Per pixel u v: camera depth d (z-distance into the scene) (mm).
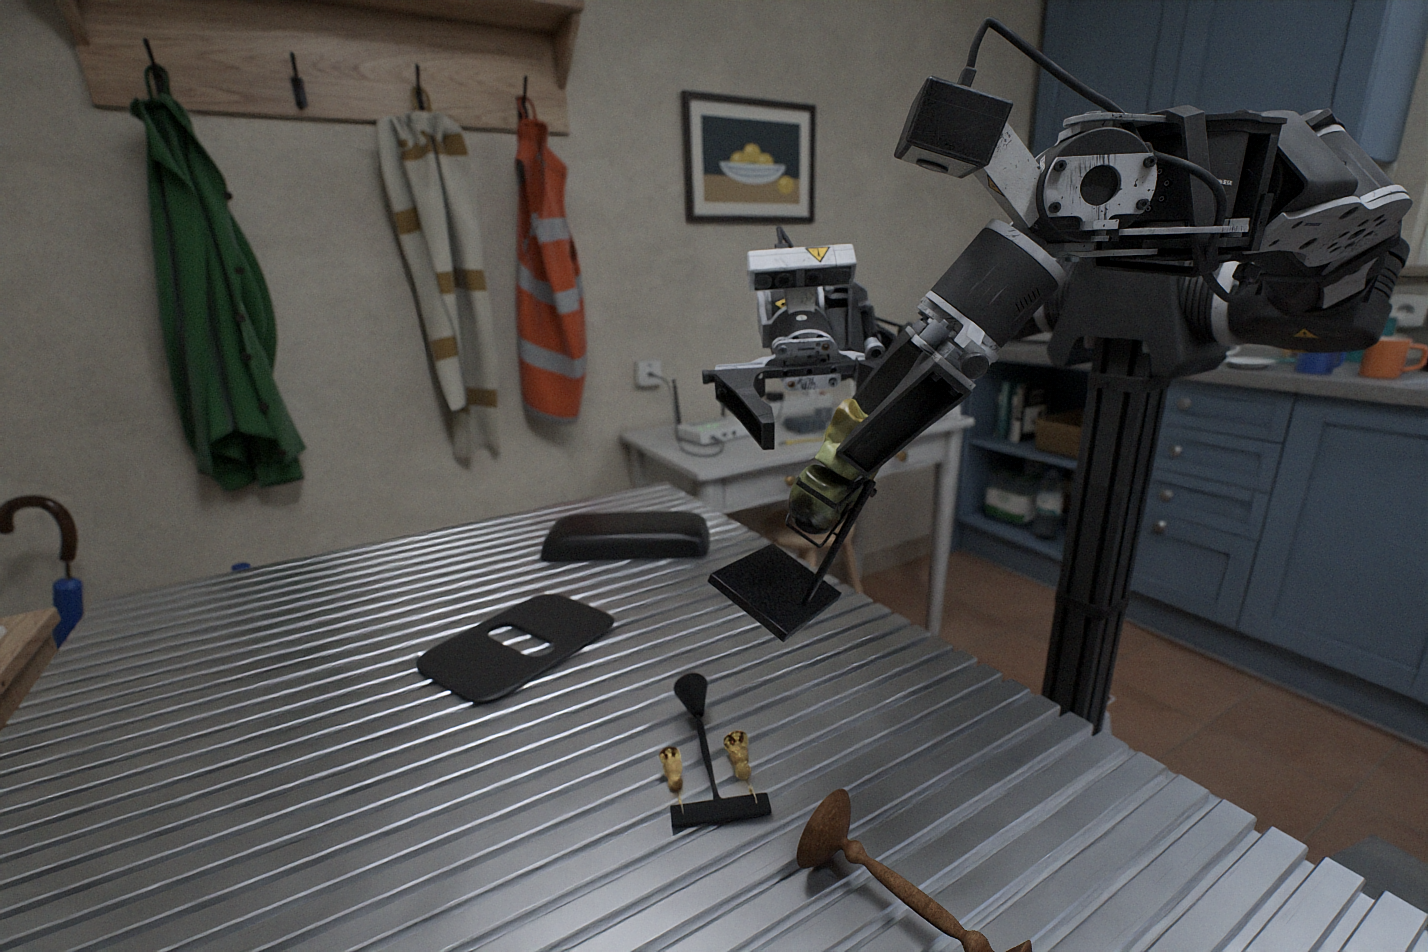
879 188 2185
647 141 1761
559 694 653
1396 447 1520
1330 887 419
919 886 434
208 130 1312
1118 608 809
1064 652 847
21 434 1290
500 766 555
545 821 497
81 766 567
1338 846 1350
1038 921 407
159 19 1219
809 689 654
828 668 676
